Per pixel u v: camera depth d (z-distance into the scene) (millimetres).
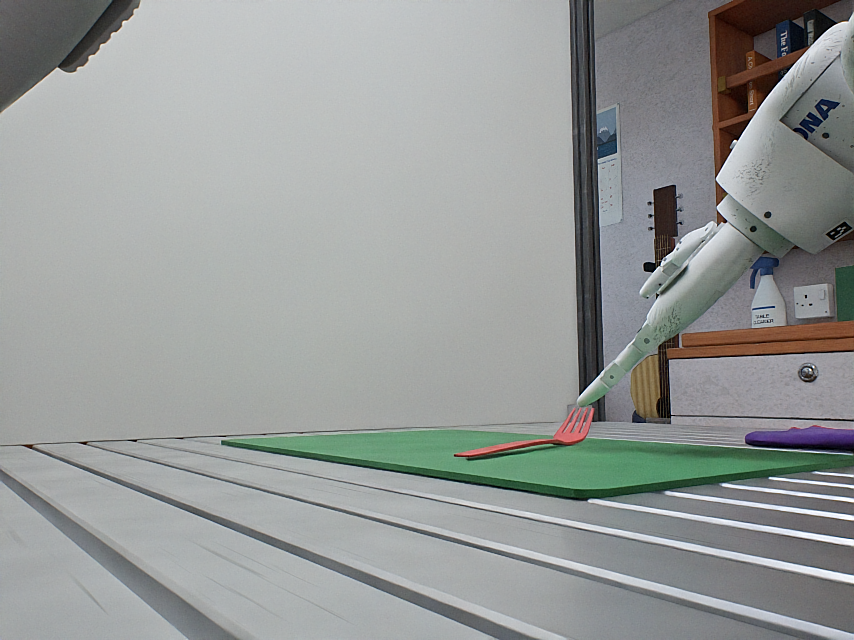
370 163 969
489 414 1054
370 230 960
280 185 888
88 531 263
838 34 420
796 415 1520
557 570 205
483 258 1073
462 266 1048
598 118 2548
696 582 181
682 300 479
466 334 1041
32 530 257
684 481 358
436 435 733
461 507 298
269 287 868
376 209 969
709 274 471
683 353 1732
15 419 702
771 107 440
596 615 154
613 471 394
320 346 901
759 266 1967
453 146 1058
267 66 893
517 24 1158
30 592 177
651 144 2368
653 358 2182
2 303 705
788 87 428
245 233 856
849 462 460
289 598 168
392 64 1005
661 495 331
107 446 672
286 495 351
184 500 329
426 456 492
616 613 155
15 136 724
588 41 1219
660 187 2330
